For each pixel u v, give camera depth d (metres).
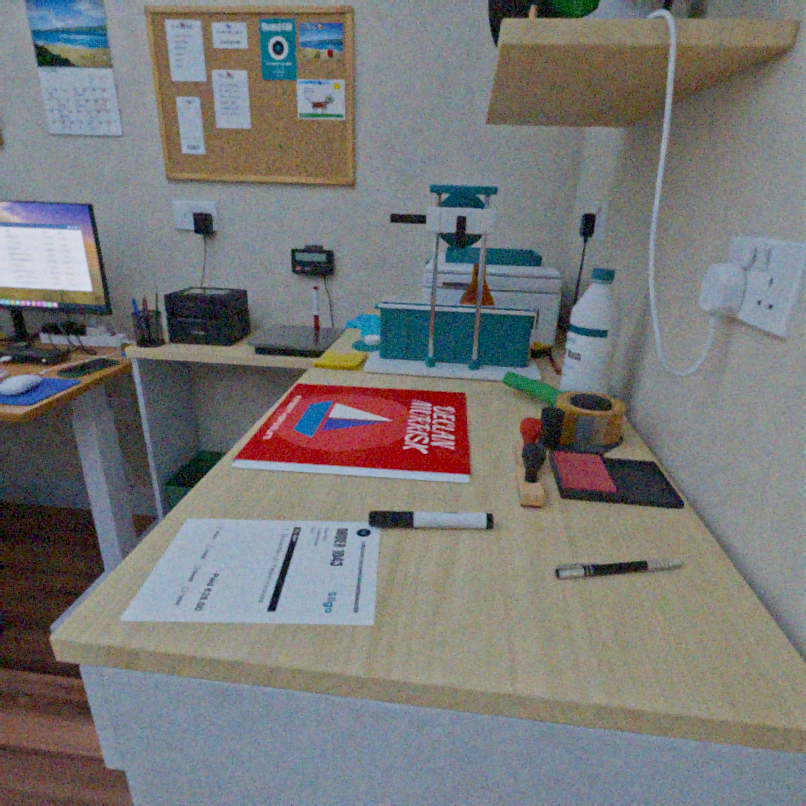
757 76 0.581
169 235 1.712
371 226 1.631
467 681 0.386
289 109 1.525
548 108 0.888
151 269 1.761
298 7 1.425
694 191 0.724
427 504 0.610
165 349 1.533
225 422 1.945
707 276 0.588
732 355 0.592
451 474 0.671
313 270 1.667
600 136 1.286
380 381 1.018
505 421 0.851
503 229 1.591
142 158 1.633
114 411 1.972
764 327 0.518
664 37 0.526
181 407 1.828
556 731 0.387
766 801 0.389
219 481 0.643
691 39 0.525
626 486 0.658
